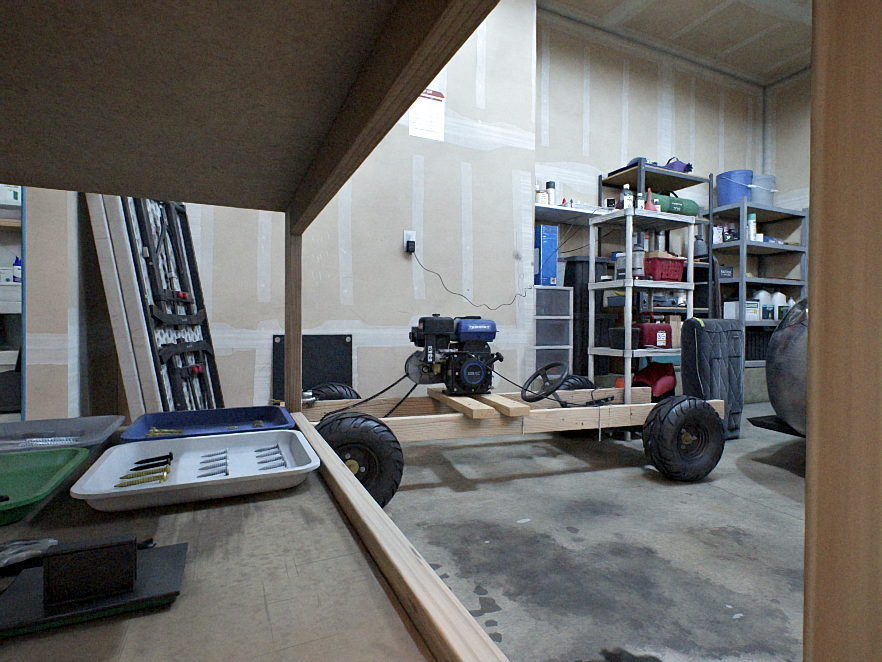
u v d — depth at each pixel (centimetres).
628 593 113.8
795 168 442.4
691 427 198.0
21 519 35.7
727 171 446.3
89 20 28.2
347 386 235.6
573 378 272.3
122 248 152.5
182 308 194.3
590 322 289.1
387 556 27.8
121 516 36.4
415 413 229.1
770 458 230.8
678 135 417.7
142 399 154.1
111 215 151.9
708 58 418.4
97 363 174.2
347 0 26.4
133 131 44.6
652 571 124.1
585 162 373.7
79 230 152.8
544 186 357.2
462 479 196.9
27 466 45.8
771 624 102.3
